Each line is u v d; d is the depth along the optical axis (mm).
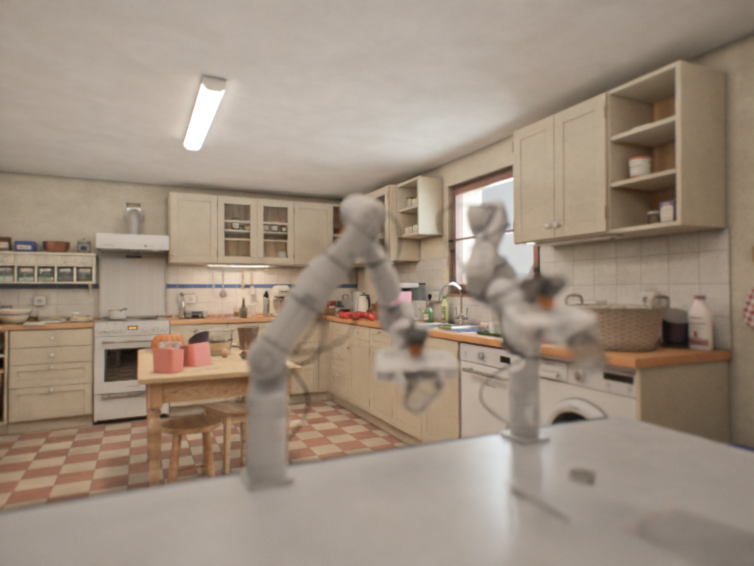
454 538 933
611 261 2812
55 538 948
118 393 4447
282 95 2815
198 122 3079
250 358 1171
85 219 4897
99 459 3525
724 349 2276
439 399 3331
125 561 864
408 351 1201
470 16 2015
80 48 2282
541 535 945
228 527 981
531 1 1916
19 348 4164
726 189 2279
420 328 1215
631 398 2089
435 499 1105
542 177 2856
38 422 4251
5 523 1013
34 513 1055
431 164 4367
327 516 1025
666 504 1084
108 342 4370
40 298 4688
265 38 2183
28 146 3820
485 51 2309
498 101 2918
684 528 972
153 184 5159
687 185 2165
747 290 2200
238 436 4041
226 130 3427
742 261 2218
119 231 5020
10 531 979
